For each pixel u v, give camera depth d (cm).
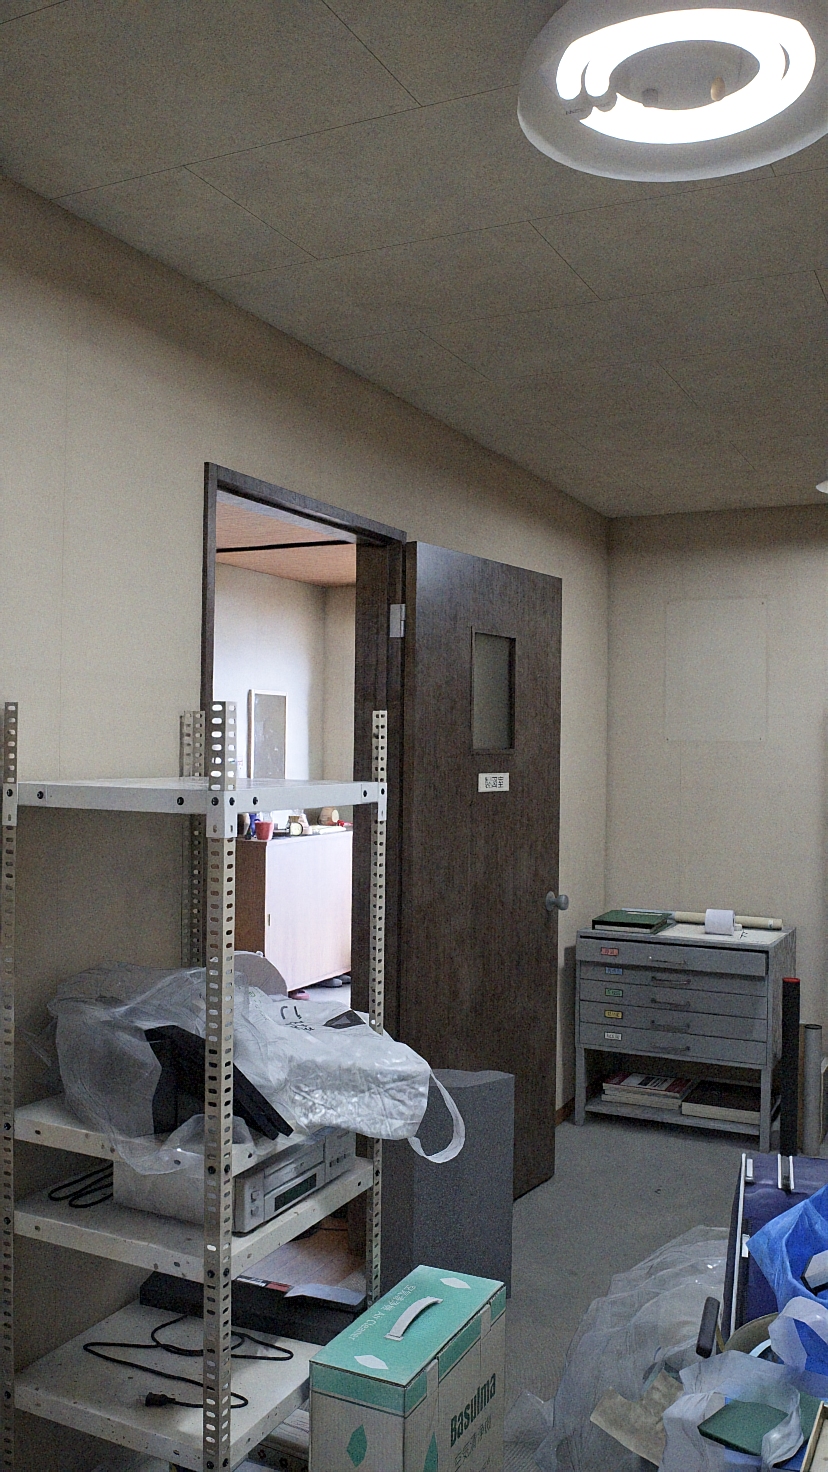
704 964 442.4
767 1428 132.6
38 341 216.3
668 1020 454.0
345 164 204.0
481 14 160.2
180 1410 198.8
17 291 211.5
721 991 445.5
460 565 360.7
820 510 485.5
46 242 217.7
